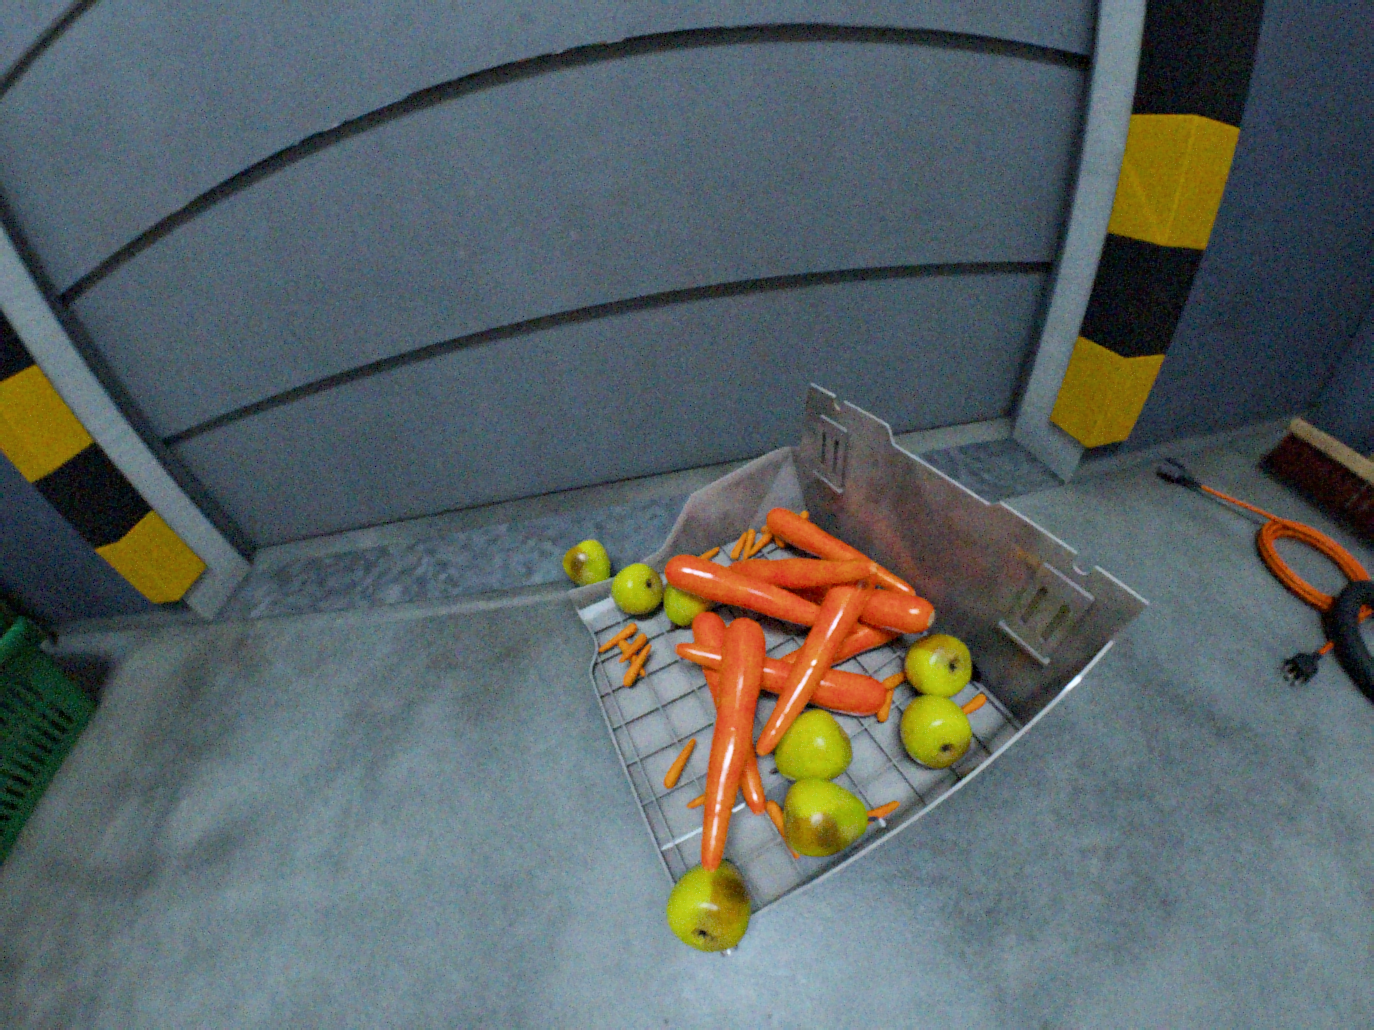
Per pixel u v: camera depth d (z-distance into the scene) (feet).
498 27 1.071
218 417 1.836
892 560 1.504
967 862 0.865
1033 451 2.133
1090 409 1.664
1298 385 1.658
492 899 0.934
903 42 1.210
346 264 1.513
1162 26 0.763
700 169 1.502
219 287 1.425
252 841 1.005
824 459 1.685
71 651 1.766
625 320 1.894
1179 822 0.747
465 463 2.266
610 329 1.913
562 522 2.240
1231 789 0.744
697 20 1.136
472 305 1.728
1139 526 1.602
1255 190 0.961
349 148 1.240
